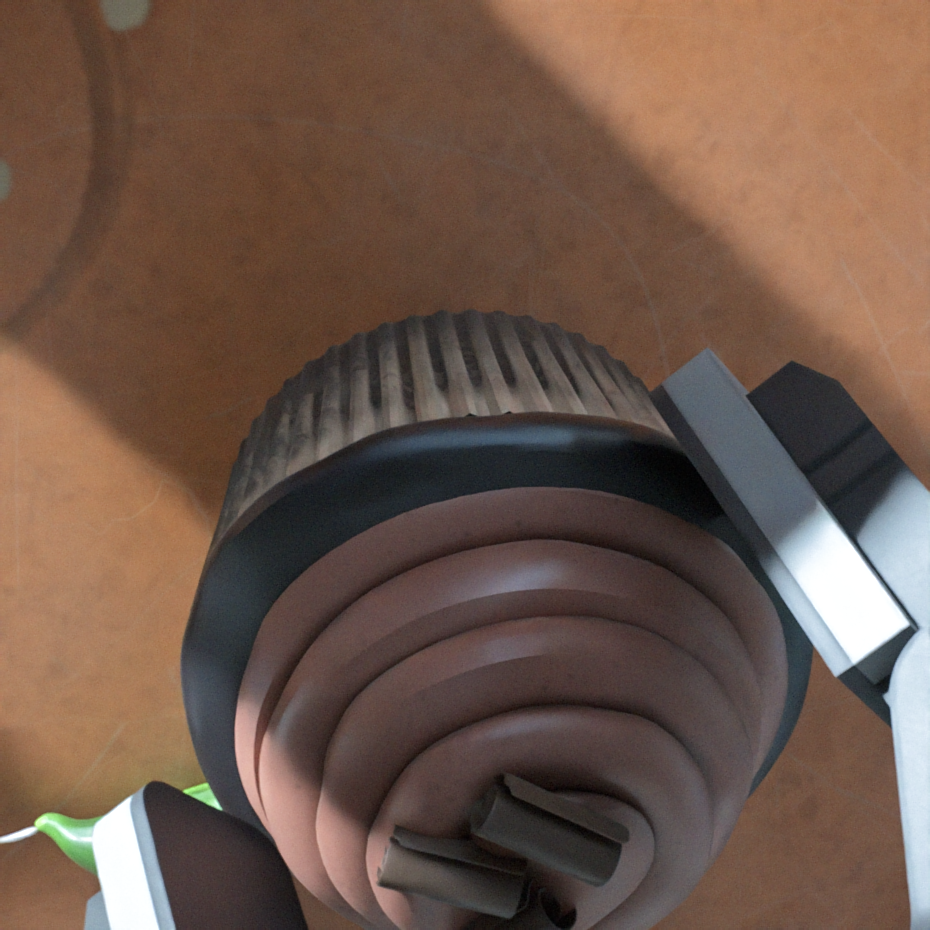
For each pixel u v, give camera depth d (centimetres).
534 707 14.6
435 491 15.2
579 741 14.4
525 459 15.2
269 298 21.7
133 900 15.2
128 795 23.4
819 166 22.9
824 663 25.4
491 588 14.8
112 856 15.7
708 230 22.9
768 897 26.4
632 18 21.7
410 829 14.6
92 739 23.0
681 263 22.9
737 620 16.3
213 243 21.4
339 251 21.8
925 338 24.1
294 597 15.5
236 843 16.8
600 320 22.9
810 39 22.4
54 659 22.5
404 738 14.7
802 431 14.0
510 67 21.6
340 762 15.0
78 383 21.5
